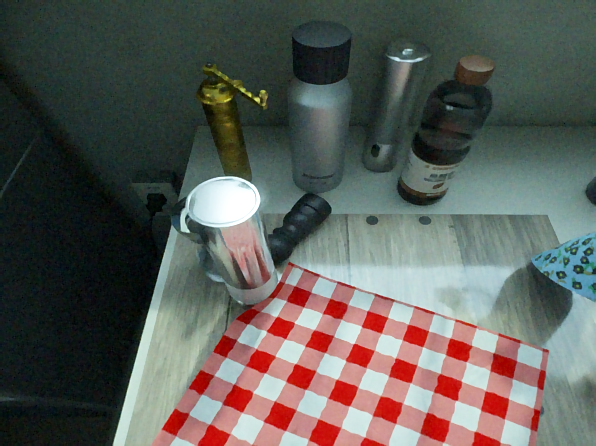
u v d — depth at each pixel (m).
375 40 0.505
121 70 0.552
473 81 0.364
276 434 0.373
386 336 0.428
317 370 0.407
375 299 0.454
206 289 0.465
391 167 0.573
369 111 0.615
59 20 0.486
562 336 0.426
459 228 0.512
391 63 0.416
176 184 0.770
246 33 0.499
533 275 0.471
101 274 0.758
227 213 0.277
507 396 0.390
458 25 0.485
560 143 0.608
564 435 0.370
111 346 0.798
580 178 0.564
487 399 0.389
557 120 0.627
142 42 0.512
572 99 0.588
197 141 0.620
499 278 0.469
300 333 0.431
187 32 0.499
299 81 0.408
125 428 0.381
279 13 0.474
